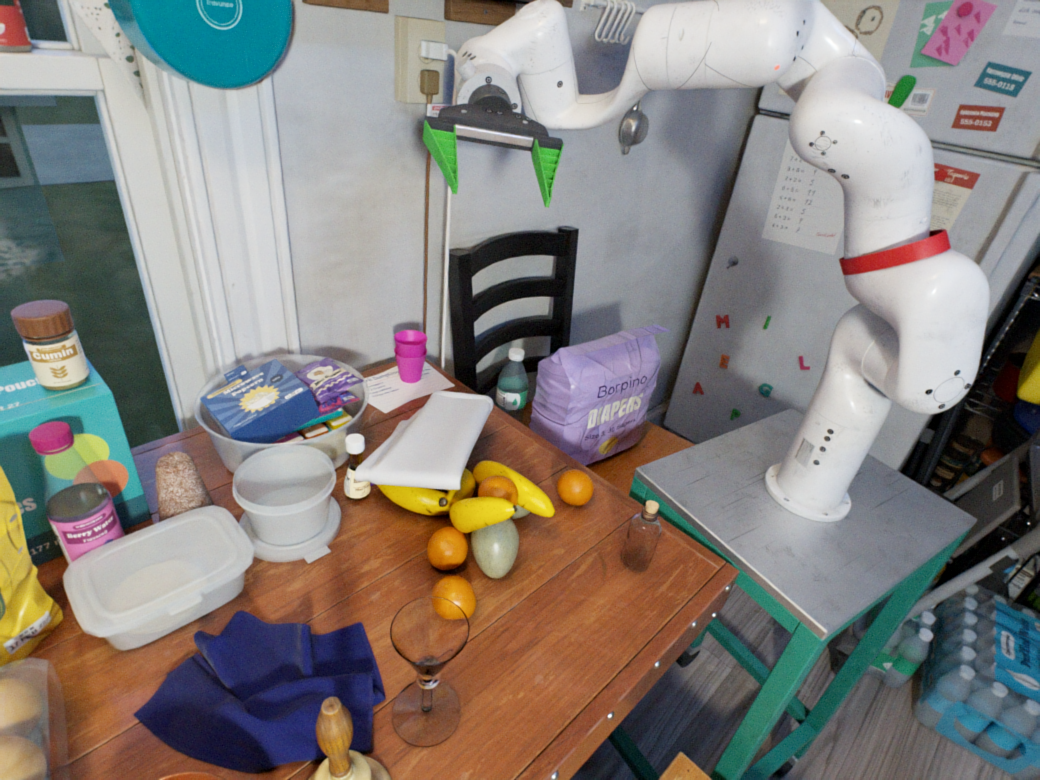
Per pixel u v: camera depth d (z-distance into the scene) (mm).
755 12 580
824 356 1761
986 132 1344
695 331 2047
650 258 1742
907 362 653
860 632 1486
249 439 770
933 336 626
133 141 764
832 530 845
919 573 964
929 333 624
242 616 607
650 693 1460
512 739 555
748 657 1340
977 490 1500
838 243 1636
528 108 762
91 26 675
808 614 713
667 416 2251
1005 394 1861
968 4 1285
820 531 840
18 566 545
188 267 854
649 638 664
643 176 1526
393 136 971
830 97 576
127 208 802
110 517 635
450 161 570
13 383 624
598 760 1313
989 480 1475
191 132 746
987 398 2166
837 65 633
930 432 1724
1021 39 1257
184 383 960
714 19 598
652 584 730
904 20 1384
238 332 915
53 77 683
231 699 532
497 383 1225
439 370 1108
